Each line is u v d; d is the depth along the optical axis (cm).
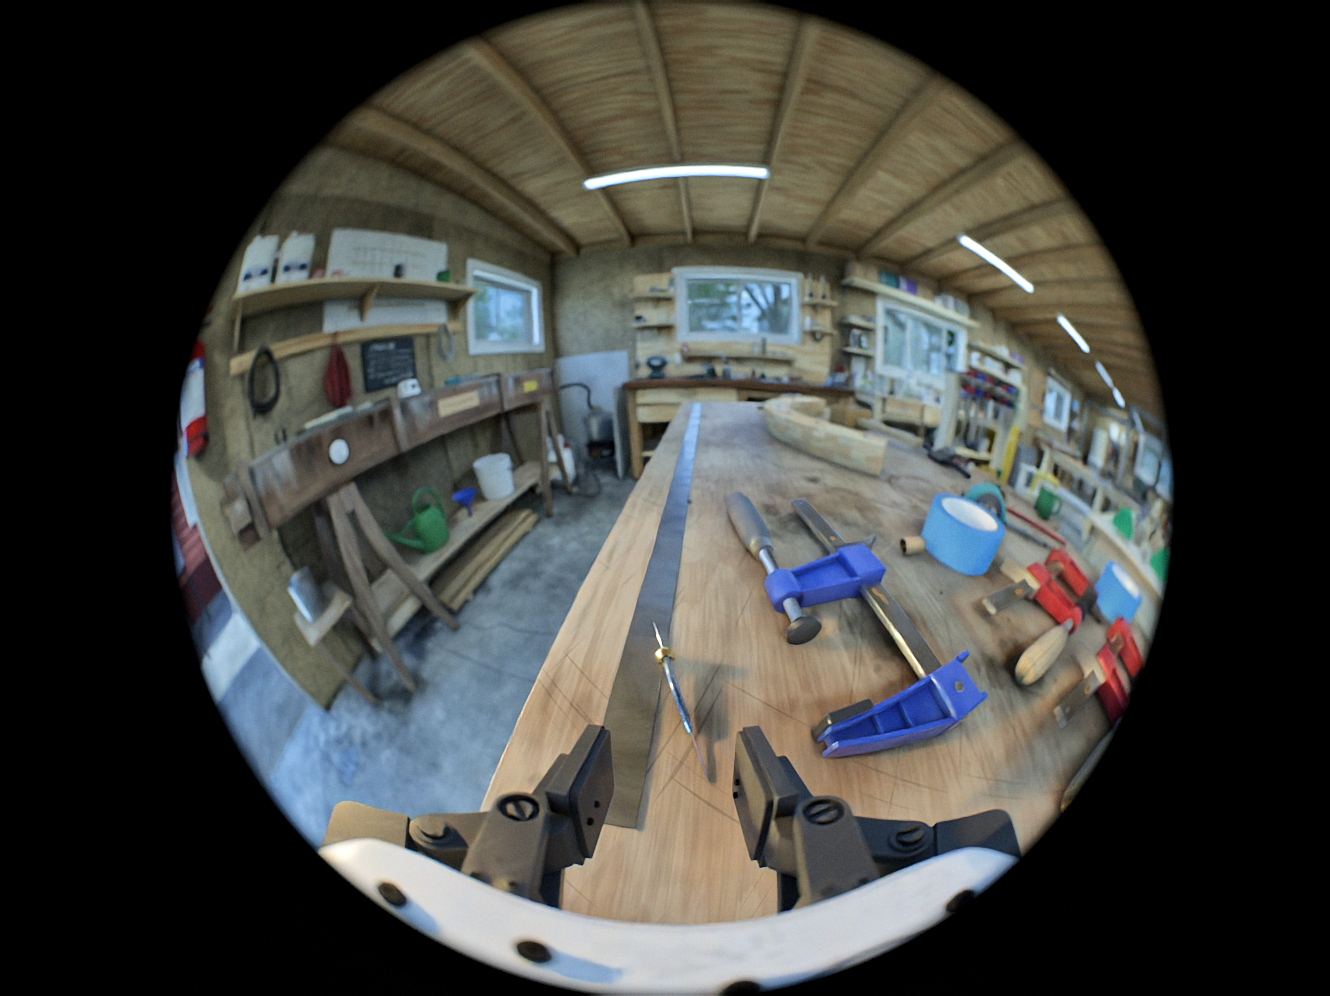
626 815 7.8
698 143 85.8
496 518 209.1
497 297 185.8
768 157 90.0
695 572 24.6
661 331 261.8
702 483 41.9
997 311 158.3
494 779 8.2
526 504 230.8
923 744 8.0
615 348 274.8
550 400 286.3
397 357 99.3
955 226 79.9
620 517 33.5
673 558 26.3
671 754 11.0
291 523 46.0
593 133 70.2
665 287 240.9
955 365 226.2
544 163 88.7
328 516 68.1
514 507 226.1
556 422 304.1
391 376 98.5
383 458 77.8
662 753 11.1
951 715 7.4
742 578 23.6
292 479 35.4
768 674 15.2
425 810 29.1
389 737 47.5
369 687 62.4
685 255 224.4
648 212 174.3
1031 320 118.8
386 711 56.9
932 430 246.4
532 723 12.0
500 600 129.5
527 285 206.9
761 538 24.7
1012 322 159.1
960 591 17.6
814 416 95.1
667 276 235.4
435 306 116.1
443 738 58.2
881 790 6.7
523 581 144.2
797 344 250.7
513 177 93.3
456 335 142.3
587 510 218.8
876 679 13.1
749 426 76.7
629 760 10.6
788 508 34.3
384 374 93.4
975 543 18.0
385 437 77.7
